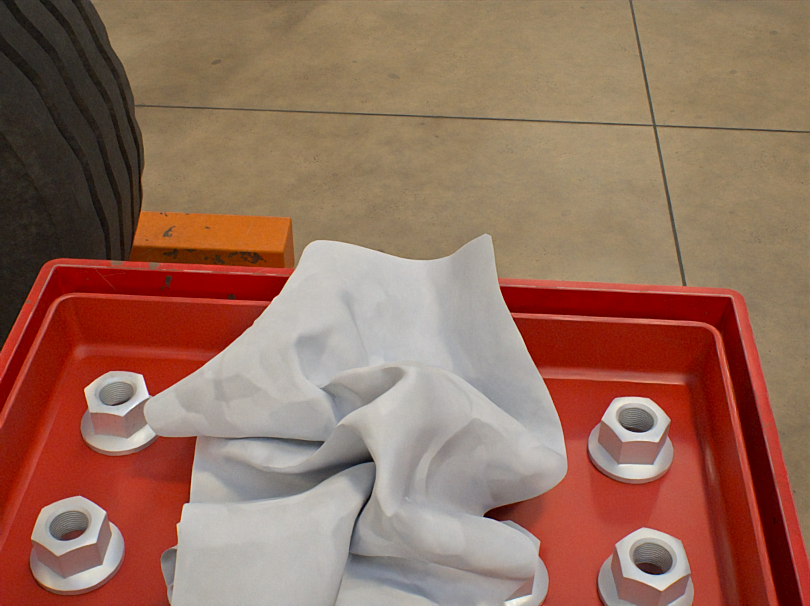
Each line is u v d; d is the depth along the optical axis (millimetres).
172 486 600
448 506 533
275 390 552
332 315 569
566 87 2148
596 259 1752
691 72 2195
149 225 1538
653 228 1813
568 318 641
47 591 549
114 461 613
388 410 493
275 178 1914
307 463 526
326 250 620
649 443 592
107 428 612
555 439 584
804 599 517
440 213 1840
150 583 553
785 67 2213
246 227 1535
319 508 486
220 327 663
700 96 2126
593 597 548
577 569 561
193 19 2353
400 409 494
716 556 567
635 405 610
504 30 2321
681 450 621
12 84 963
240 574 465
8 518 582
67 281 707
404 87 2145
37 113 983
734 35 2312
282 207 1851
